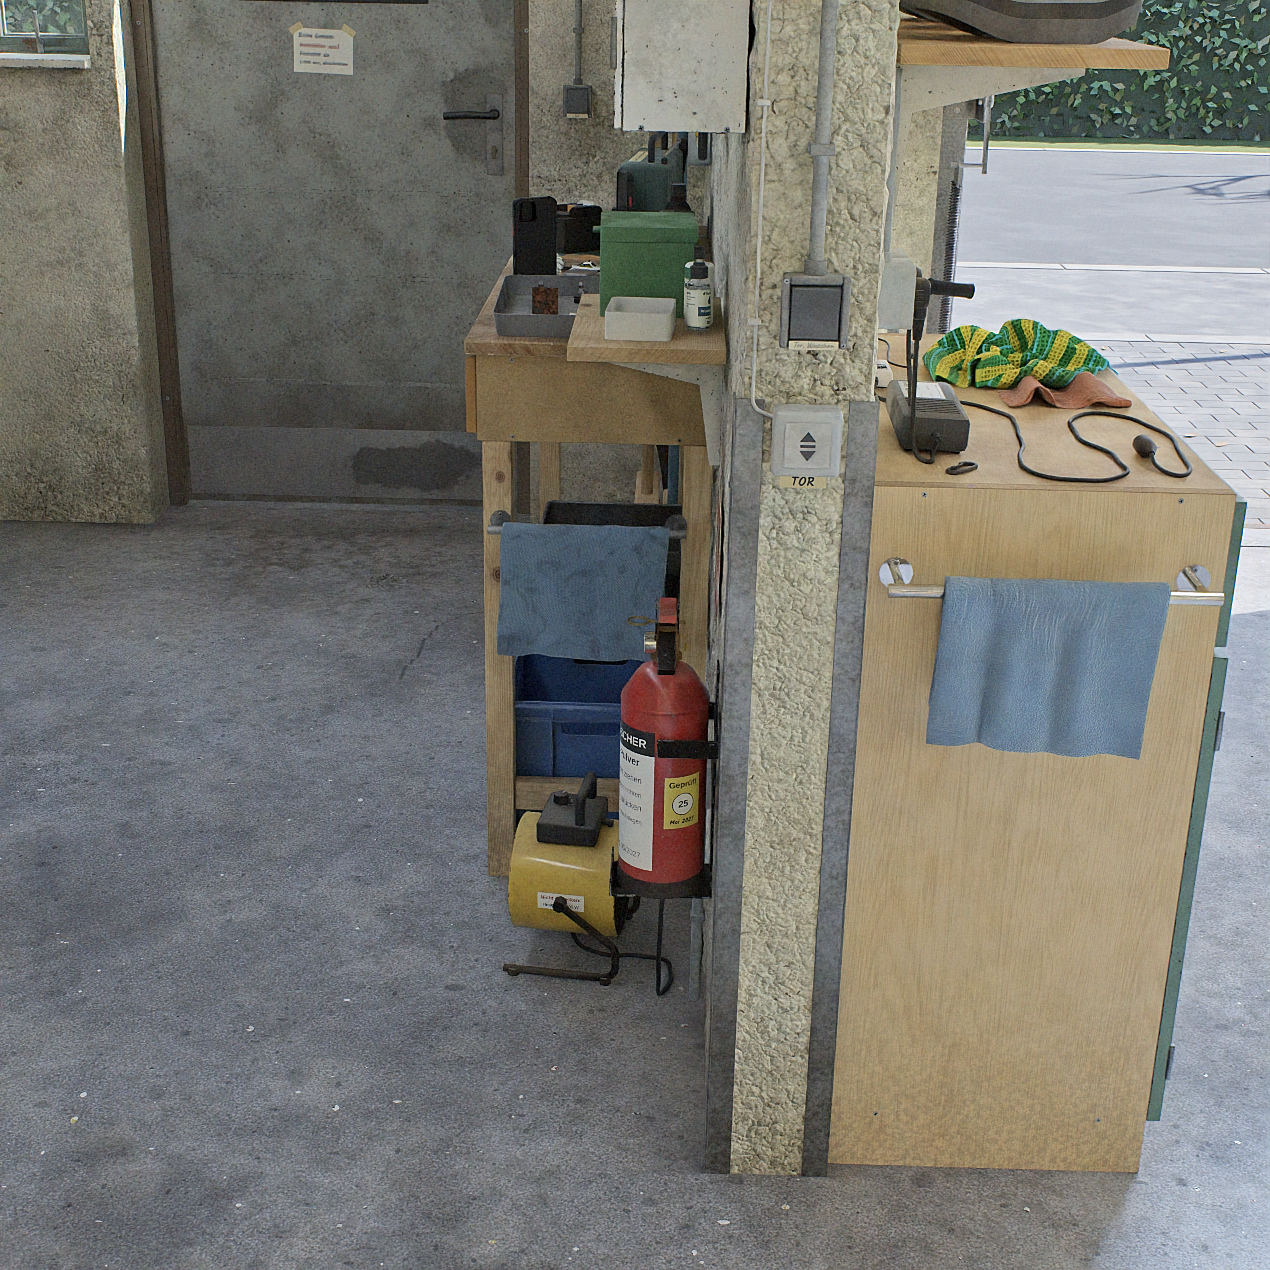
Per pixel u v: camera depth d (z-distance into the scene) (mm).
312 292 4661
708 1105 2208
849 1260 2101
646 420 2668
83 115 4328
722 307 2584
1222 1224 2172
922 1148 2256
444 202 4570
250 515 4782
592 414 2667
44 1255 2084
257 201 4580
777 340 1865
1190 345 7115
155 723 3503
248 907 2842
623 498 4643
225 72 4468
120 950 2715
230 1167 2239
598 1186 2218
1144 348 7043
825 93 1752
